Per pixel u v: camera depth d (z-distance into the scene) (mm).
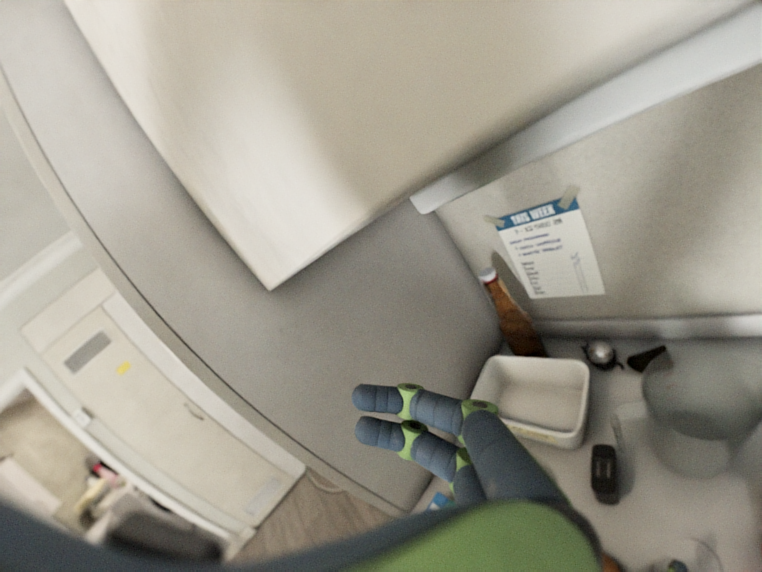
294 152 64
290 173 72
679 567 88
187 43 59
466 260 550
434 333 465
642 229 271
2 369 753
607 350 352
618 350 370
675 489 173
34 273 935
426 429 104
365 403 107
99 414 1055
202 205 242
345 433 336
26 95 151
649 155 218
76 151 192
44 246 931
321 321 345
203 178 158
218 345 266
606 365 358
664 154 205
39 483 1068
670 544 137
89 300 1134
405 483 377
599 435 290
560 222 352
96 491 1351
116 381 1156
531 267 443
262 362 292
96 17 104
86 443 961
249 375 280
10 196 588
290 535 1247
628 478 220
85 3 102
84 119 196
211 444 1406
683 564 89
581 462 278
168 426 1280
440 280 496
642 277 306
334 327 355
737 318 215
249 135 73
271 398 290
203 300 264
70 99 185
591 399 341
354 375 360
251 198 113
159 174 249
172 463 1237
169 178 256
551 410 375
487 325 568
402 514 365
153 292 234
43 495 974
